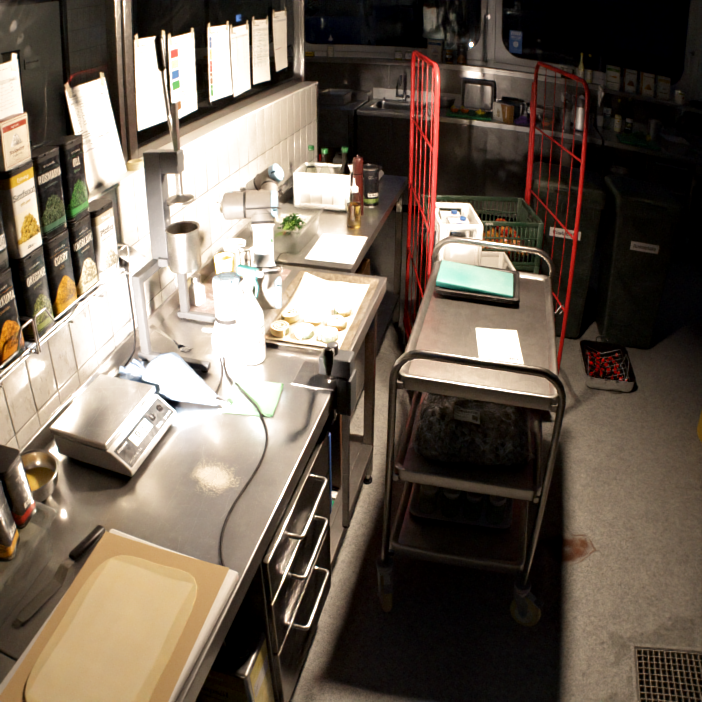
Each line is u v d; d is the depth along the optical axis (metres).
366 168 3.075
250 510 1.386
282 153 3.182
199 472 1.488
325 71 5.939
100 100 1.773
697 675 1.828
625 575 2.256
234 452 1.557
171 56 2.165
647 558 2.317
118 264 1.721
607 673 1.877
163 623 1.072
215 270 2.500
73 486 1.418
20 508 1.123
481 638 2.072
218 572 1.197
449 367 1.926
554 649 1.998
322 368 1.804
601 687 1.832
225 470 1.499
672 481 2.709
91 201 1.651
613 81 4.991
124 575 1.164
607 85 5.030
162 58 1.677
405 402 3.325
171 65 2.178
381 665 1.993
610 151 5.455
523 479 1.969
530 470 2.005
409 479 2.012
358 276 2.405
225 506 1.394
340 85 5.961
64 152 1.405
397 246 3.795
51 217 1.393
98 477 1.453
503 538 2.181
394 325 4.019
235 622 1.532
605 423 3.133
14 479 1.104
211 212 2.482
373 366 2.538
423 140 5.296
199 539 1.303
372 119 5.340
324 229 2.884
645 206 3.295
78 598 1.098
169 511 1.371
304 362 1.910
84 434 1.446
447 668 1.971
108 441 1.431
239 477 1.479
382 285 2.380
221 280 1.893
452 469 2.022
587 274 3.642
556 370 1.884
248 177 2.799
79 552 1.211
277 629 1.527
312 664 1.996
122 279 1.910
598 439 3.021
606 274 3.714
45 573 1.176
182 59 2.249
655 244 3.424
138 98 2.005
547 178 3.487
